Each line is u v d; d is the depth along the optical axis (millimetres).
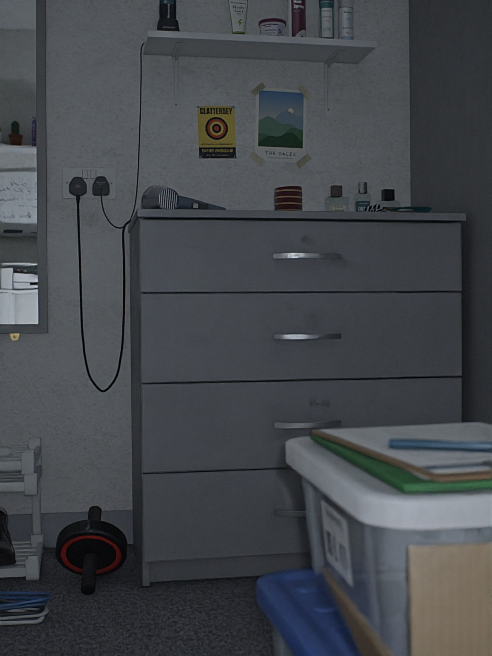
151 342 2076
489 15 2094
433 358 2200
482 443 882
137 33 2495
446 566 694
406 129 2642
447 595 693
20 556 2274
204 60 2531
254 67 2557
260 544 2133
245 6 2496
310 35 2584
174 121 2520
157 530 2088
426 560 692
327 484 855
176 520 2096
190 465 2099
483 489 779
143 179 2507
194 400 2097
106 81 2483
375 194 2630
